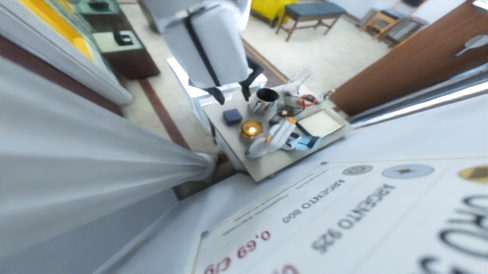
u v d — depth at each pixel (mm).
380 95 1298
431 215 91
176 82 1518
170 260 208
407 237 84
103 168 119
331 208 143
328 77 1975
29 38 636
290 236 129
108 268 289
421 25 2429
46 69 710
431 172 130
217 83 211
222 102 280
